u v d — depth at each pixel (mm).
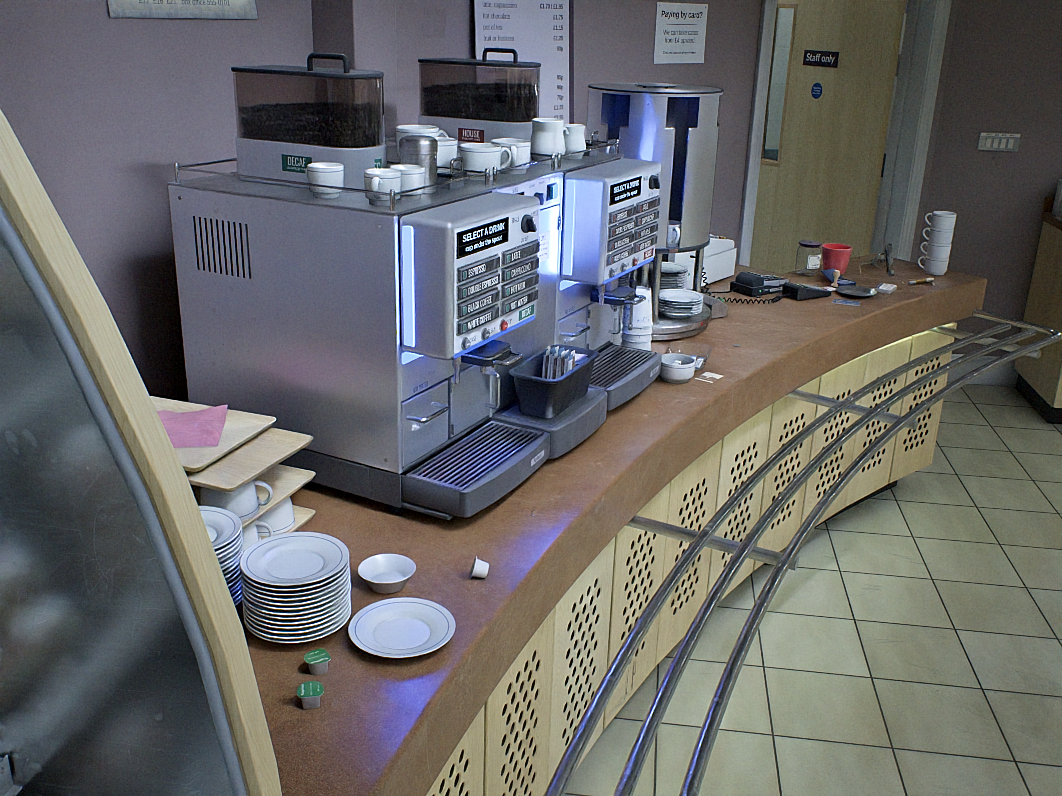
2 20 1768
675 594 2729
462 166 1896
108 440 825
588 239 2176
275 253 1800
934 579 3407
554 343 2286
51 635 911
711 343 2896
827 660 2959
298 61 2475
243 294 1866
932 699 2800
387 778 1234
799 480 2308
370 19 2473
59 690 932
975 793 2461
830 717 2716
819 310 3257
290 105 1865
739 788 2457
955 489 4072
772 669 2911
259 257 1820
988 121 4852
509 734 1910
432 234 1637
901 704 2776
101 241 2054
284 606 1436
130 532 861
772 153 6645
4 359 820
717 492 2838
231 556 1515
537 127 2198
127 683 918
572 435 2095
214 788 947
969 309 3715
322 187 1720
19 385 826
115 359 832
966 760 2571
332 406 1843
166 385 2292
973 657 2991
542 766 2132
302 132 1840
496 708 1824
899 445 3809
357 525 1821
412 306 1698
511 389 2137
